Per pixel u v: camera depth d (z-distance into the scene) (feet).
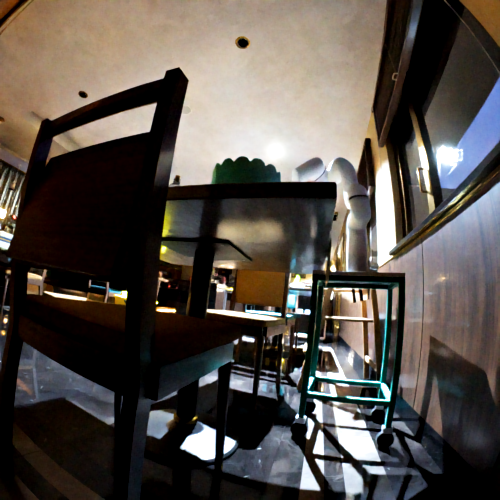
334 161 3.785
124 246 0.982
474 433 1.306
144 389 0.958
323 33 4.561
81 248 1.009
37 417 1.840
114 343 1.080
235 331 2.101
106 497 1.154
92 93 7.683
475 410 1.423
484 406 1.317
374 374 5.240
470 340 1.814
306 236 2.034
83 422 2.149
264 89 7.529
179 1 3.969
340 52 4.995
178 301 17.420
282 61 5.598
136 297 0.973
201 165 12.984
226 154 11.751
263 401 3.990
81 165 1.293
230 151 11.467
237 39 5.670
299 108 7.278
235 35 5.557
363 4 3.566
